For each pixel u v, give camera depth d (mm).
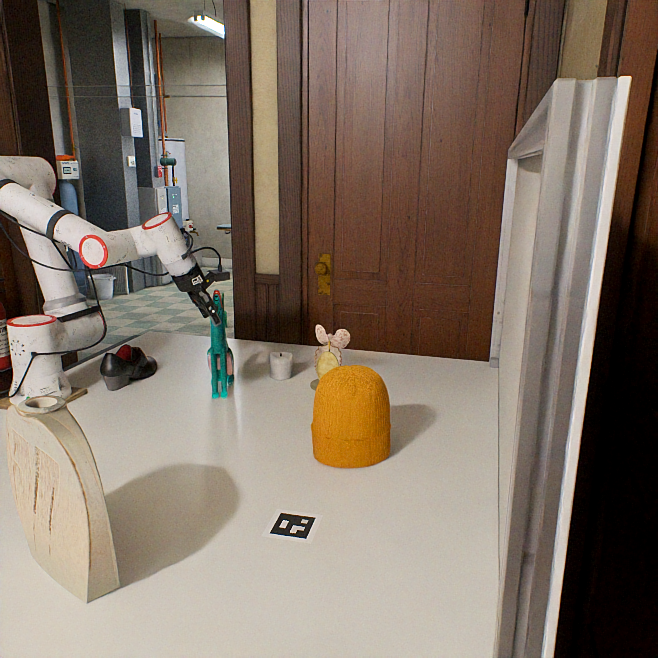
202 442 1425
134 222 6228
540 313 346
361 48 2100
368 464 1319
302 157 2240
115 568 912
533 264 345
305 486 1238
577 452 361
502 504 1057
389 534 1084
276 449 1395
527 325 351
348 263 2308
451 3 2000
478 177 2121
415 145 2136
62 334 1632
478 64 2026
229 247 7771
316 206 2277
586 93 318
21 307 2690
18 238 2601
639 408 951
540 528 380
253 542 1056
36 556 989
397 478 1275
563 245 340
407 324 2311
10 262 2629
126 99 5942
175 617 884
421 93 2088
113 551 890
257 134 2258
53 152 2686
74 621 876
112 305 5753
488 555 1031
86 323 1716
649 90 1007
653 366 904
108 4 5597
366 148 2182
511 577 393
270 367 1844
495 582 966
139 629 862
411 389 1775
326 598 925
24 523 990
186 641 841
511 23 1971
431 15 2026
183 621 877
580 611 1281
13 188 1490
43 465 886
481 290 2212
